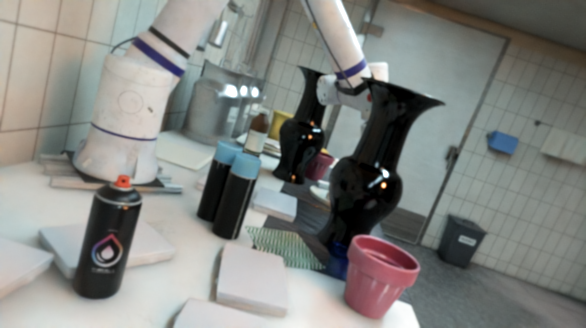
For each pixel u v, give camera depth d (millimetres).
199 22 1061
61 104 1065
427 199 4015
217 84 1691
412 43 3732
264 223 1047
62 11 955
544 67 3761
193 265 728
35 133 1006
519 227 4086
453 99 3798
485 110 3886
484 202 4067
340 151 4001
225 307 601
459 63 3729
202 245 815
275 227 1045
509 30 3724
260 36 3848
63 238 638
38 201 770
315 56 3930
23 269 538
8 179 818
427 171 3959
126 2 1200
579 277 4134
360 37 3852
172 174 1188
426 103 906
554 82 3779
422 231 4185
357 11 3811
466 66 3728
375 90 940
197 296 641
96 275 539
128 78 874
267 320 640
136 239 709
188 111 1744
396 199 966
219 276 681
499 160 3969
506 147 3770
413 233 4099
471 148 3971
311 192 1480
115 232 529
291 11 3866
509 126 3896
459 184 4054
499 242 4137
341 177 968
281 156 1576
